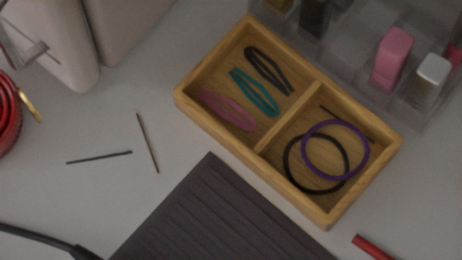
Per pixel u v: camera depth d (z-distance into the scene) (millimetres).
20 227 792
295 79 824
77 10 692
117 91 825
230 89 822
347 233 791
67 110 820
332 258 783
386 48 752
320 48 837
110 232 791
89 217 794
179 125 817
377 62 777
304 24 811
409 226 793
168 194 800
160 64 832
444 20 844
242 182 801
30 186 802
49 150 810
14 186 802
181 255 782
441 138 814
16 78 828
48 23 685
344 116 815
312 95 801
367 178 775
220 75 825
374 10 847
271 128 790
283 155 803
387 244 789
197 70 801
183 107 804
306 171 802
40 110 820
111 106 821
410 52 769
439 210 797
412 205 798
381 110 821
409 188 802
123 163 807
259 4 848
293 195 772
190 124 817
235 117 814
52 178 804
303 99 797
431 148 812
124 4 748
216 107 814
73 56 736
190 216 791
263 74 821
